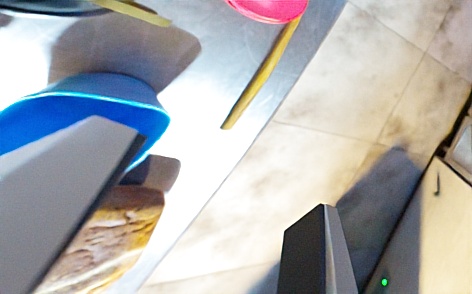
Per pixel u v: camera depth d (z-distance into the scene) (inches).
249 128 15.55
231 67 14.38
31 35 11.50
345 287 2.95
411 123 65.11
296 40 15.61
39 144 2.08
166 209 14.78
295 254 3.18
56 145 1.97
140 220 12.41
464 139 66.92
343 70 50.88
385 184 65.37
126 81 11.93
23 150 2.11
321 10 15.96
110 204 12.13
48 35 11.65
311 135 50.81
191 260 46.42
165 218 14.88
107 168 2.05
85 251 11.64
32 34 11.51
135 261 12.57
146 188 13.73
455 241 58.29
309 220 3.40
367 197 63.07
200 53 13.66
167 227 15.04
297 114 48.29
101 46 12.24
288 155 49.50
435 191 66.29
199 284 48.17
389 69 56.92
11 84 11.61
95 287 11.90
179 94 13.69
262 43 14.79
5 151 10.11
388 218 69.22
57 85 10.34
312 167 52.79
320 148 52.59
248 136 15.64
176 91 13.61
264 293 55.00
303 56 16.03
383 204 66.81
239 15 14.02
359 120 55.91
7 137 10.38
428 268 59.95
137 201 12.65
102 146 2.13
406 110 62.97
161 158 14.06
